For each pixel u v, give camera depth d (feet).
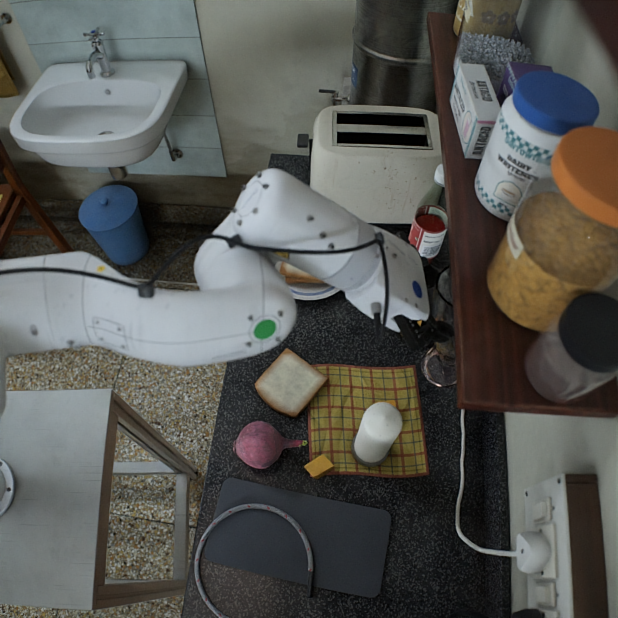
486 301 1.513
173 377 5.727
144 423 3.505
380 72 3.471
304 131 5.309
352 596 2.120
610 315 1.159
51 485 2.611
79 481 2.628
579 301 1.181
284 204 1.324
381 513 2.307
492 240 1.638
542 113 1.300
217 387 5.660
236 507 2.309
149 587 3.199
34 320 1.184
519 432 2.117
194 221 6.888
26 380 5.702
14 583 2.320
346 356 2.761
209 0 4.027
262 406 2.615
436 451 2.473
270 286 1.300
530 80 1.382
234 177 6.073
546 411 1.345
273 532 2.267
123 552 4.701
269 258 1.513
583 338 1.127
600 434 1.431
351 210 3.090
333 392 2.649
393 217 3.129
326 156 2.758
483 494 2.349
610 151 1.078
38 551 2.417
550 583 1.341
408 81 3.476
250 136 5.450
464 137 1.844
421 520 2.295
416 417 2.568
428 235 2.767
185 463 4.681
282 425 2.559
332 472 2.426
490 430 2.378
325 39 4.286
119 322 1.218
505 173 1.524
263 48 4.434
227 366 2.738
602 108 1.540
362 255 1.518
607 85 1.500
